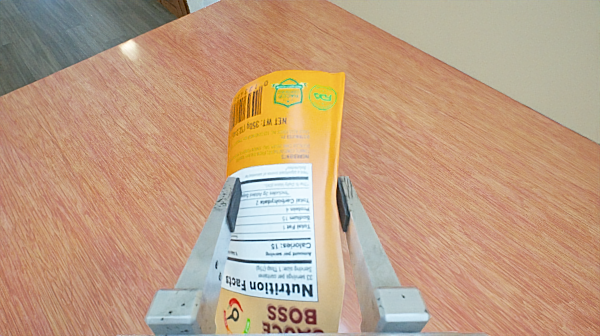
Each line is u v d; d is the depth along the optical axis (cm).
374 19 57.6
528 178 39.4
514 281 31.8
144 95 45.2
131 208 34.8
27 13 181.6
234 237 17.0
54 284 29.9
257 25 56.9
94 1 192.1
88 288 29.8
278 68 50.0
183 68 49.1
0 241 32.1
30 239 32.3
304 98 17.0
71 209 34.4
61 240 32.4
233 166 18.4
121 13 185.5
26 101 43.6
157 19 183.4
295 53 52.5
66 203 34.8
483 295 30.9
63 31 172.8
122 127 41.6
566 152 42.1
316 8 61.2
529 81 44.6
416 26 52.2
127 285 30.1
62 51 162.7
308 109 16.8
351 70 50.5
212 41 53.5
